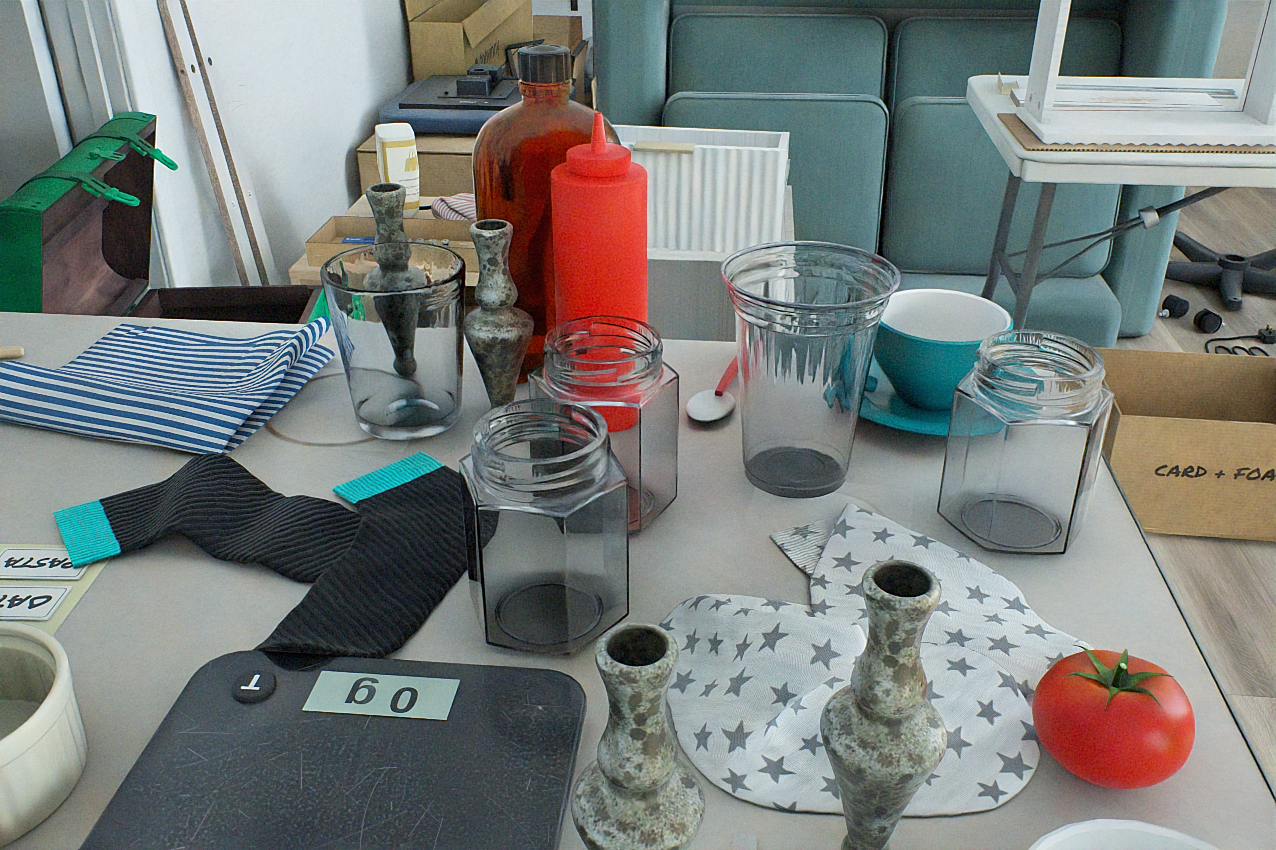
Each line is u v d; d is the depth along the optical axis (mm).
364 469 676
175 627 549
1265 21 1943
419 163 2774
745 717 460
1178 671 522
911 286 2826
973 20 2828
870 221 2844
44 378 725
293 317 1969
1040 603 565
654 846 349
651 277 2442
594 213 644
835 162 2784
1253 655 1916
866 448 697
